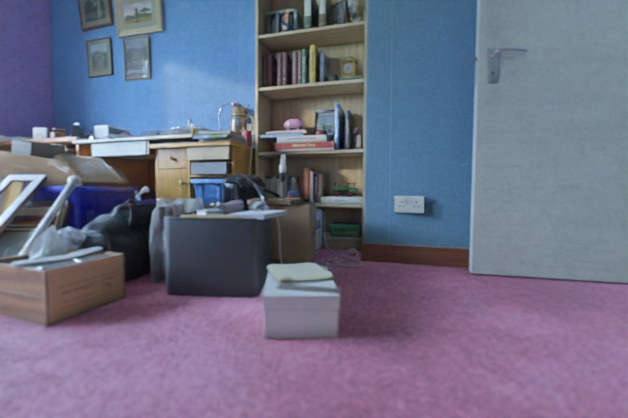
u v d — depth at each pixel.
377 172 1.712
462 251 1.604
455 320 0.964
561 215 1.365
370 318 0.978
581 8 1.306
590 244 1.345
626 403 0.588
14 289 0.944
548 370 0.696
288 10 2.177
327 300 0.833
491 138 1.414
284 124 2.221
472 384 0.647
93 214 1.583
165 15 2.632
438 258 1.637
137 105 2.758
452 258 1.619
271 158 2.414
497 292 1.226
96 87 2.873
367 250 1.735
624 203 1.308
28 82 2.806
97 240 1.237
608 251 1.331
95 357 0.741
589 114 1.320
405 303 1.106
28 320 0.927
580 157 1.336
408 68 1.640
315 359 0.742
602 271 1.340
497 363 0.724
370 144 1.714
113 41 2.793
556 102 1.346
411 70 1.636
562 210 1.363
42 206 1.444
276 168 2.407
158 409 0.567
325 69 2.142
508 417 0.551
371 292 1.224
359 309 1.048
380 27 1.666
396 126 1.672
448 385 0.641
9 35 2.652
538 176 1.378
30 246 1.198
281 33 2.079
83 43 2.888
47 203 1.443
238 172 1.988
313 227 1.626
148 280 1.363
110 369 0.692
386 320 0.963
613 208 1.318
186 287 1.157
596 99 1.311
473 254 1.458
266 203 1.487
